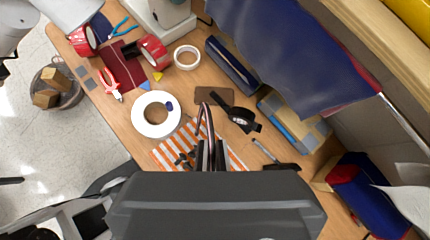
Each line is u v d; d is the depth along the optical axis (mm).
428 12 167
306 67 290
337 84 261
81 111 1332
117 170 1101
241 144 629
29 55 1398
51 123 1289
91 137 1295
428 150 218
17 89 1322
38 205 1149
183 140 613
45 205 1155
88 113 1333
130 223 77
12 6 198
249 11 298
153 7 558
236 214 80
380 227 449
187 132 620
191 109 642
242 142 631
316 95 300
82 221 480
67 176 1215
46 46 1430
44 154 1232
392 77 398
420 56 182
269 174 99
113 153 1284
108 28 689
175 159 596
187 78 668
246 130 641
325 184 537
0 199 1129
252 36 327
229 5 325
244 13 311
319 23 238
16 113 1279
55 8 172
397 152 502
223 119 644
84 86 627
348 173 469
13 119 1266
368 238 589
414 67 177
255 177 98
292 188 90
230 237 71
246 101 668
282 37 283
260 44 330
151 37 558
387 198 457
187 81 665
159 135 557
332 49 242
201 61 690
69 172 1223
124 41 682
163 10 533
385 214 439
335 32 441
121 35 688
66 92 1326
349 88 251
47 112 1304
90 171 1239
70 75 1367
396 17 193
